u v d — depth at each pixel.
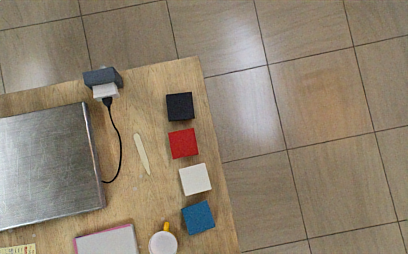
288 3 2.757
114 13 2.753
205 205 1.729
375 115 2.694
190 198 1.779
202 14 2.752
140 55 2.729
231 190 2.654
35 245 1.764
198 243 1.763
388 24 2.744
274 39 2.737
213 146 1.797
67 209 1.702
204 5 2.757
